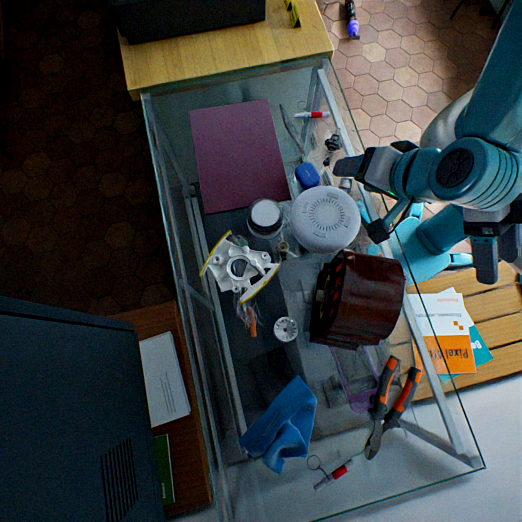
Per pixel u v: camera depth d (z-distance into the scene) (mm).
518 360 1095
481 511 485
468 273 1174
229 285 629
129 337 579
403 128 1879
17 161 1786
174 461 752
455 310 1127
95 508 368
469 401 1002
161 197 711
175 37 818
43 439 314
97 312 1573
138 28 771
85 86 1926
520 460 595
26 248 1654
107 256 1649
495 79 299
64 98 1901
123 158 1800
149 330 830
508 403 897
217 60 801
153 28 780
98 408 424
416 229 1417
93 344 450
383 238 418
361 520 542
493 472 580
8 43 2006
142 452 520
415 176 373
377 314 434
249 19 819
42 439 313
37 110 1876
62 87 1921
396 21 2096
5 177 1759
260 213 644
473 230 456
